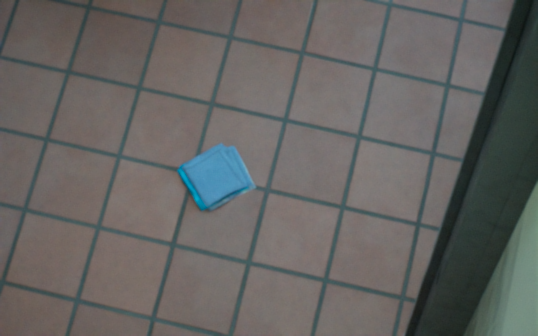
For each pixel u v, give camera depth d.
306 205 2.859
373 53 2.977
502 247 1.554
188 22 3.000
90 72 2.959
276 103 2.936
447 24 3.002
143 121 2.921
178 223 2.845
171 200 2.861
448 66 2.968
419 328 2.001
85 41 2.984
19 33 2.990
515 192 1.405
